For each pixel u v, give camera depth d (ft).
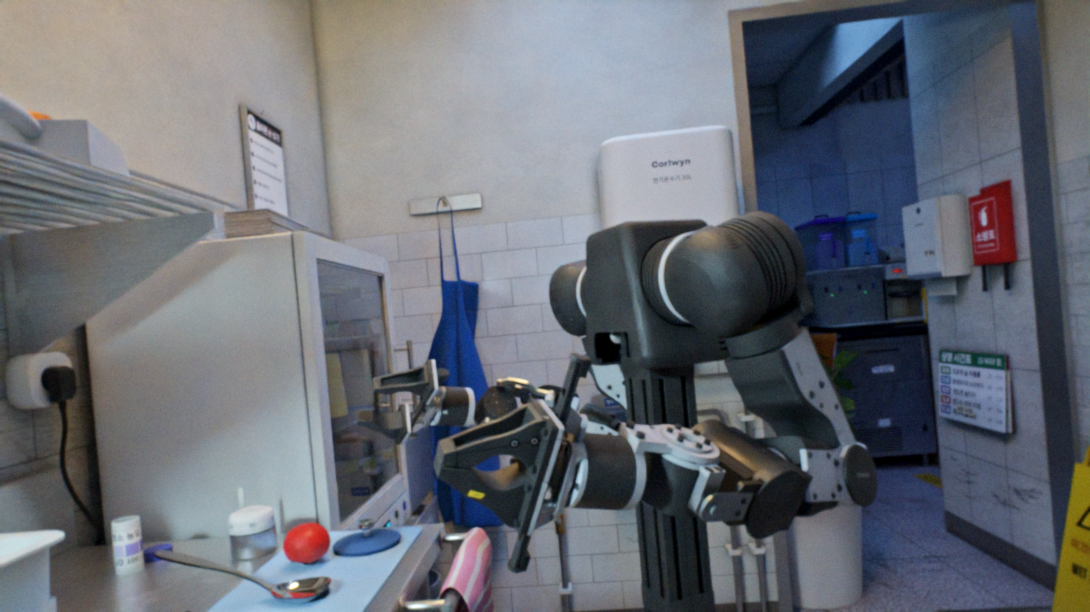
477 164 7.340
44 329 3.091
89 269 3.068
